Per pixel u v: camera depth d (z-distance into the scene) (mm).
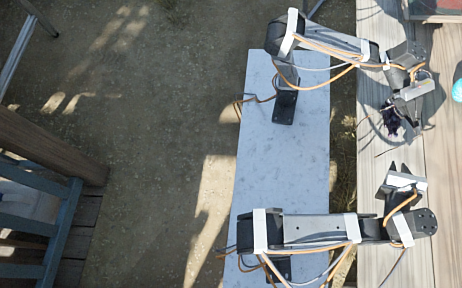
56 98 2169
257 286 1118
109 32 2357
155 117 2116
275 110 1344
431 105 1323
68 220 1722
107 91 2185
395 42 1432
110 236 1854
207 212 1899
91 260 1809
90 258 1813
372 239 820
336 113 2120
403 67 1034
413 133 1280
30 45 2320
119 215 1895
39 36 2347
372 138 1273
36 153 1461
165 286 1760
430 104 1325
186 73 2232
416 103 1054
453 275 1098
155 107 2141
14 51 2050
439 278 1095
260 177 1254
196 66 2251
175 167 1996
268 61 1439
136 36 2343
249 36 2338
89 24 2383
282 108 1338
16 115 1352
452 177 1217
